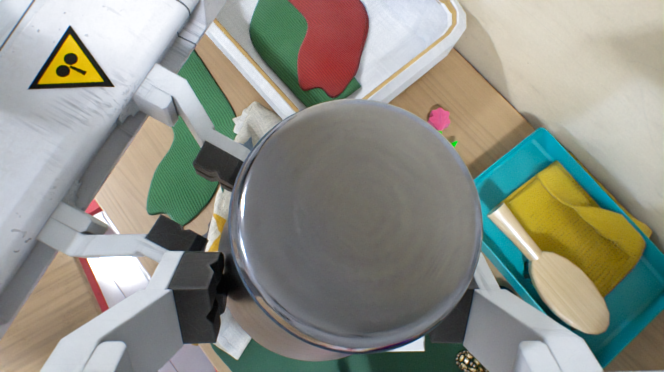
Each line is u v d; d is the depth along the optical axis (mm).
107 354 87
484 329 106
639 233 504
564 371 84
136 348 100
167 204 522
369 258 75
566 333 93
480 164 549
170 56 187
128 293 1345
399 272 75
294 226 75
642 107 438
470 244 78
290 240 74
